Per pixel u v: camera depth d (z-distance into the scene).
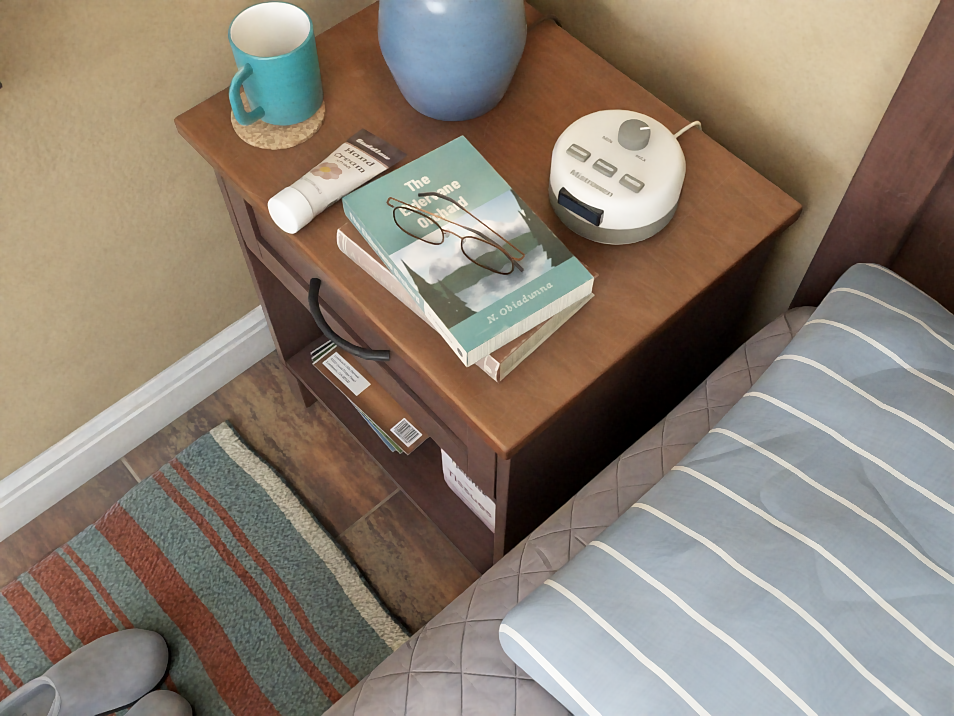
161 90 1.115
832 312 0.809
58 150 1.072
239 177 0.998
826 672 0.634
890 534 0.676
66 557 1.421
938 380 0.753
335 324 1.106
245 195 0.996
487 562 1.307
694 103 1.153
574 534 0.827
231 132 1.030
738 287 1.067
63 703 1.254
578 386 0.874
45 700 1.311
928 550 0.671
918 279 0.964
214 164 1.018
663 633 0.668
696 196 0.985
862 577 0.661
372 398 1.419
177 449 1.522
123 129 1.114
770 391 0.773
